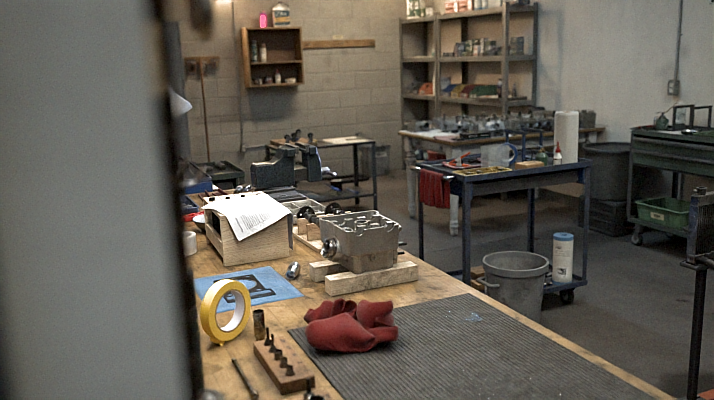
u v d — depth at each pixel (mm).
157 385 244
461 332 1247
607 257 4508
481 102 6464
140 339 239
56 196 219
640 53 5062
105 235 227
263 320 1229
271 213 1719
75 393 233
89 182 222
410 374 1090
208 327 1211
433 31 7834
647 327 3376
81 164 220
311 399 958
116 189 226
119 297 233
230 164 3883
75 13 211
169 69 334
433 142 5270
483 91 6575
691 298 3734
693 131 4280
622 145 5256
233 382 1094
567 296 3700
